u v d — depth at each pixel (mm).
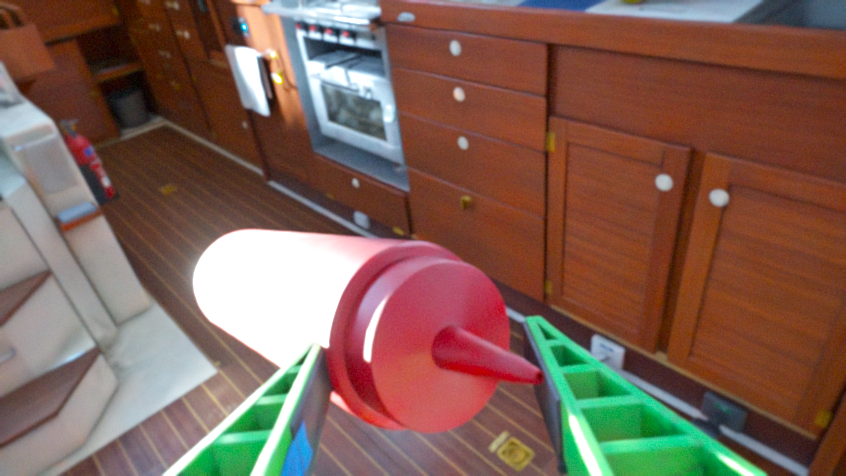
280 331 172
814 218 943
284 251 198
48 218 1620
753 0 1039
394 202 1922
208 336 1823
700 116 1013
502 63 1274
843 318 980
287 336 167
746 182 992
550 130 1263
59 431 1443
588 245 1350
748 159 986
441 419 144
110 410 1608
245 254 227
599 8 1138
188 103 3139
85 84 3256
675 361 1315
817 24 1126
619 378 111
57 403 1424
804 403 1116
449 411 145
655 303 1276
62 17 3090
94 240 1771
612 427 104
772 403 1172
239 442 105
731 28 892
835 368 1034
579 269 1416
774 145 944
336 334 142
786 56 855
